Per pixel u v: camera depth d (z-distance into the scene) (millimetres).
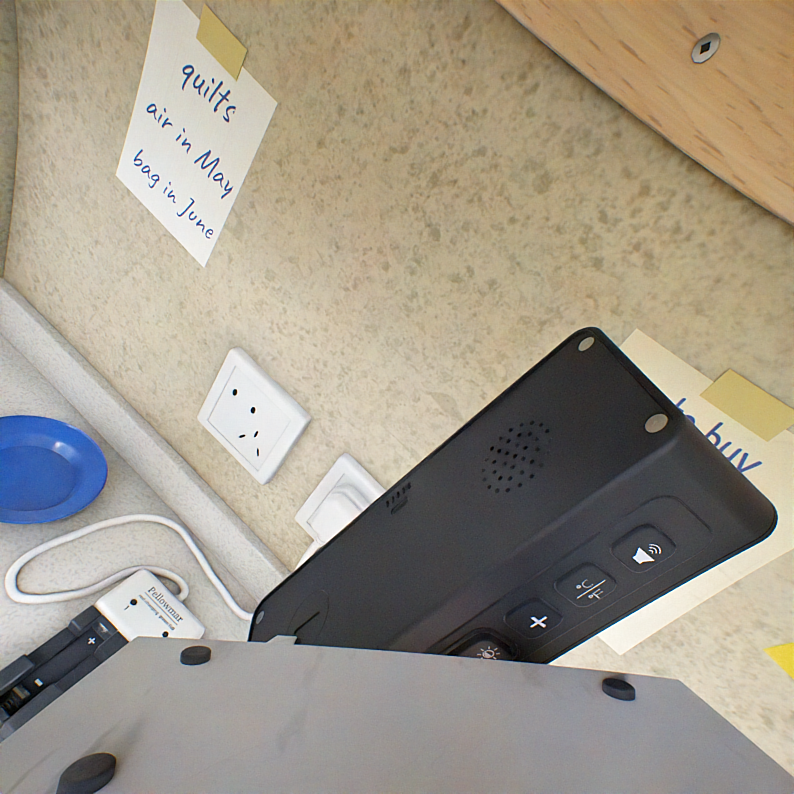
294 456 442
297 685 108
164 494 523
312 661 119
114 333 499
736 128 234
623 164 270
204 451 494
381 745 90
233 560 504
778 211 236
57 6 407
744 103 231
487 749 91
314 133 342
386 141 322
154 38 376
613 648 356
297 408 417
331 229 358
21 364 552
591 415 157
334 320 380
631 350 293
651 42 239
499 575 151
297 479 448
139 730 91
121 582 460
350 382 390
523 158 290
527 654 168
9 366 544
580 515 141
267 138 359
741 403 277
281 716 96
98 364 526
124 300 478
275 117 352
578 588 152
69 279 504
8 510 440
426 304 342
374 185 334
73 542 462
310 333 393
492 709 104
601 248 285
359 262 355
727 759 98
